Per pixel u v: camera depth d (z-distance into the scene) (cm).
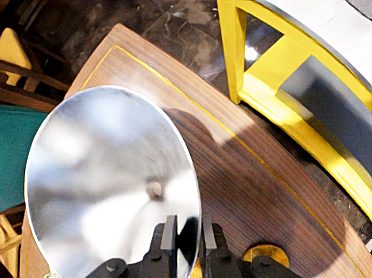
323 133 63.5
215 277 7.0
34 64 28.4
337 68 21.0
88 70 13.7
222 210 21.4
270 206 21.5
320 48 19.0
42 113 22.2
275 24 18.7
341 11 14.5
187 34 63.7
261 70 57.5
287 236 22.8
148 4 52.0
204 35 65.0
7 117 14.1
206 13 59.4
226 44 30.9
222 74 74.3
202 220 10.8
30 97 17.2
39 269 22.5
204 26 62.7
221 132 18.6
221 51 69.4
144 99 6.9
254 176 20.4
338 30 15.9
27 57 24.5
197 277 19.4
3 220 40.3
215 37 66.0
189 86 16.5
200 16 59.9
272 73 58.1
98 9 46.3
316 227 22.7
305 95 53.2
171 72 15.6
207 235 9.6
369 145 59.4
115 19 52.3
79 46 54.4
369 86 19.6
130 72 14.9
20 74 24.0
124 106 7.7
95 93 6.5
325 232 23.0
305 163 91.8
